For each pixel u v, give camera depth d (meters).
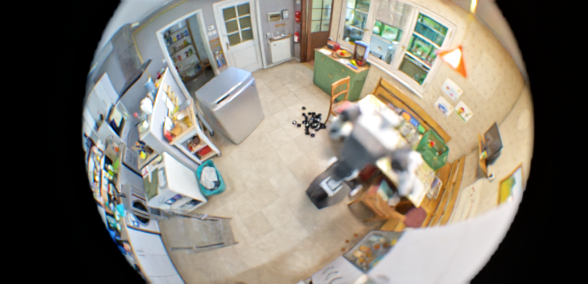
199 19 1.667
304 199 1.741
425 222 1.063
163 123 1.104
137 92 1.352
